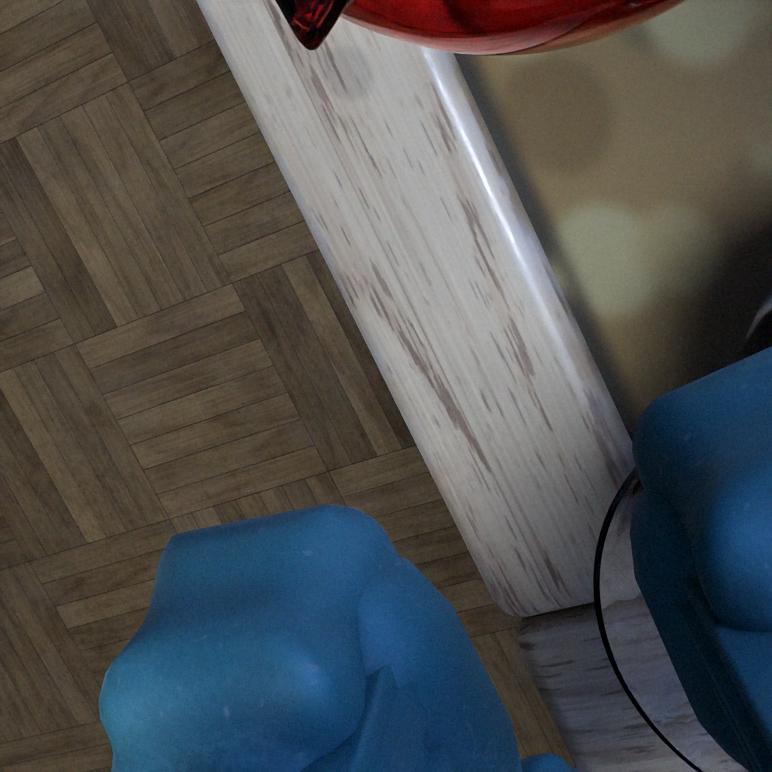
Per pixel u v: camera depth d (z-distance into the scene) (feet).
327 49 1.191
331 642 0.299
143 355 4.174
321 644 0.297
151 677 0.302
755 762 0.275
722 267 1.146
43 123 3.998
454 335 1.249
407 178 1.209
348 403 3.990
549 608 1.326
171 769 0.305
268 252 3.900
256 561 0.314
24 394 4.385
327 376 3.981
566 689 1.346
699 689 0.314
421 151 1.196
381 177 1.217
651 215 1.151
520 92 1.151
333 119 1.213
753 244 1.131
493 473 1.286
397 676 0.311
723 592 0.276
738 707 0.274
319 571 0.311
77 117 3.952
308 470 4.121
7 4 3.897
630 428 1.227
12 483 4.536
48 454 4.440
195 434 4.215
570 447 1.250
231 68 1.236
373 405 3.964
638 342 1.195
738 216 1.126
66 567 4.589
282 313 3.956
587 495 1.261
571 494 1.267
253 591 0.307
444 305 1.241
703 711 0.319
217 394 4.134
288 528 0.317
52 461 4.445
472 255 1.214
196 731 0.299
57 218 4.101
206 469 4.249
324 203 1.245
